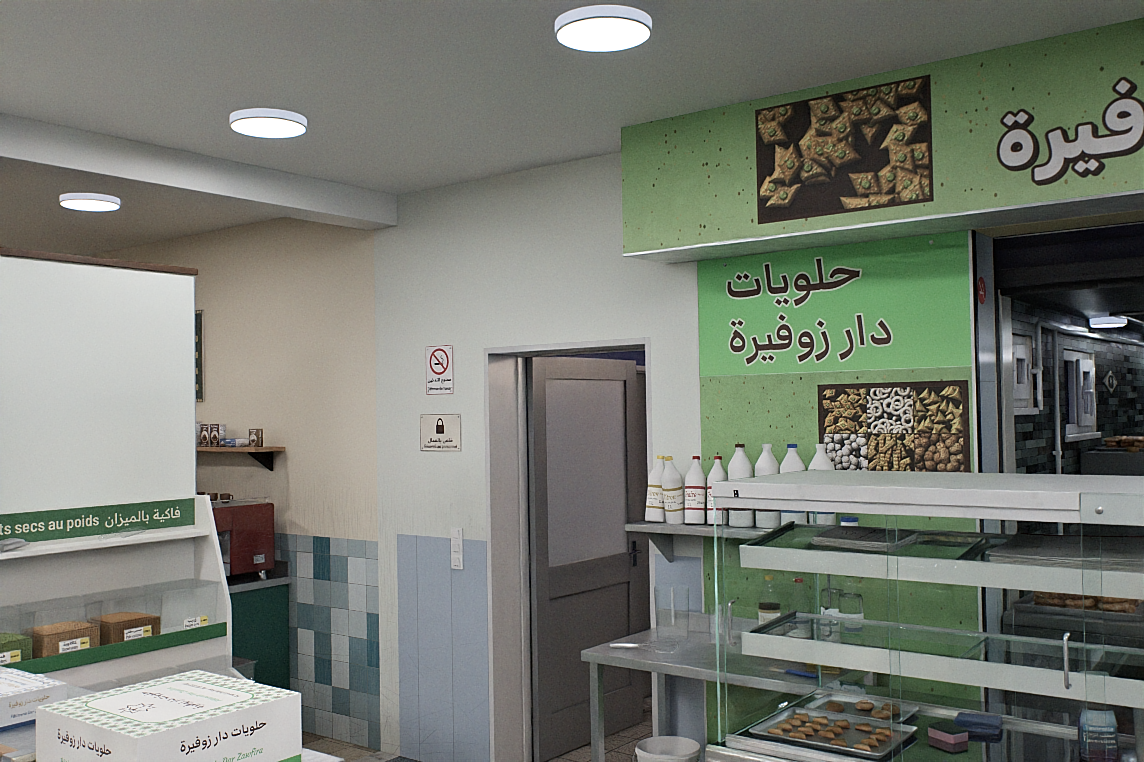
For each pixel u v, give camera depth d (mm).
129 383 4599
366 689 5955
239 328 6684
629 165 4513
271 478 6479
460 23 3297
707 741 4648
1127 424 6367
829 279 4329
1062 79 3489
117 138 4545
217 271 6828
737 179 4204
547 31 3379
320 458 6208
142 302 4658
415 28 3332
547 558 5697
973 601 3975
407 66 3695
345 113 4255
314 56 3575
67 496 4367
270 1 3095
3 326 4183
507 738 5469
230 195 4987
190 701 1650
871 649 2800
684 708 4720
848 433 4275
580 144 4815
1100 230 4003
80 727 1554
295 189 5290
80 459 4415
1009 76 3590
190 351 4840
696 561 4691
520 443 5602
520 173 5317
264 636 6214
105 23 3244
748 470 4400
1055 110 3501
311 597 6245
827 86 3981
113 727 1517
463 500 5528
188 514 4778
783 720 3237
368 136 4612
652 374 4838
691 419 4713
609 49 3439
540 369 5698
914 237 4121
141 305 4654
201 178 4866
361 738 5976
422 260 5723
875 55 3666
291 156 4942
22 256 4236
